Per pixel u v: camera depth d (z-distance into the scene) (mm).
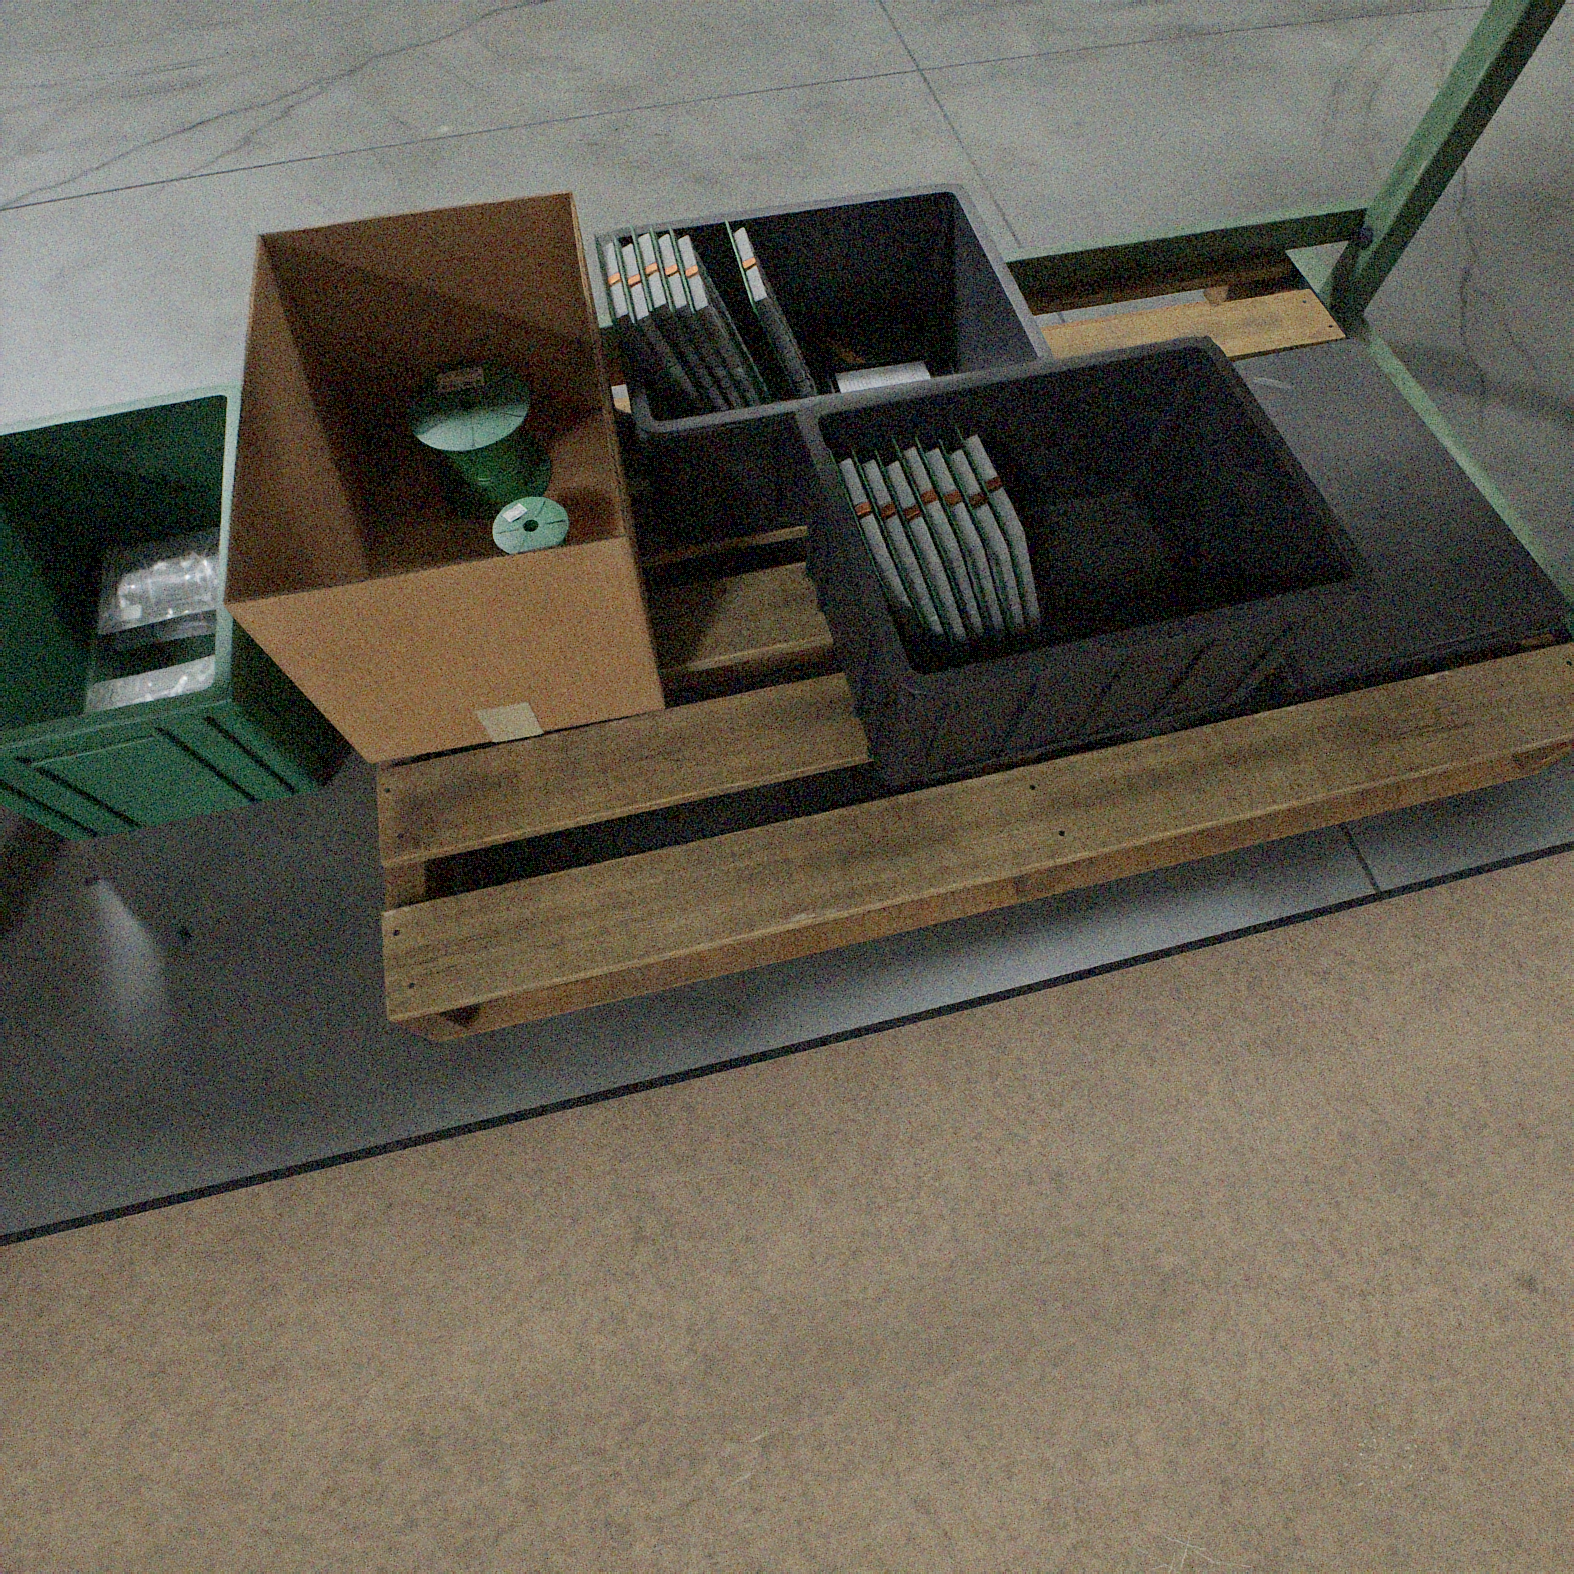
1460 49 1594
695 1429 704
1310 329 1085
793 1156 792
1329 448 957
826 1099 812
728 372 832
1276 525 749
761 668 1008
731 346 820
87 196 1400
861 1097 813
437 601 644
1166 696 777
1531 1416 705
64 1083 819
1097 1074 822
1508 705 857
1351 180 1415
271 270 785
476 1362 723
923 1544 672
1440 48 1594
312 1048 835
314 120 1486
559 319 908
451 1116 809
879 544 656
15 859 915
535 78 1538
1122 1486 688
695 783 820
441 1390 714
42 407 1196
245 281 1307
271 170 1426
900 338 1050
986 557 700
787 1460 695
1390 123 1486
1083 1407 710
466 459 889
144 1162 791
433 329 888
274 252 788
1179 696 786
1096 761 830
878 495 678
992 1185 781
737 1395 714
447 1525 676
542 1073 826
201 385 1213
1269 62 1565
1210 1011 846
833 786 952
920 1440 701
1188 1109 808
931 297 1031
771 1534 675
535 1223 767
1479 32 921
